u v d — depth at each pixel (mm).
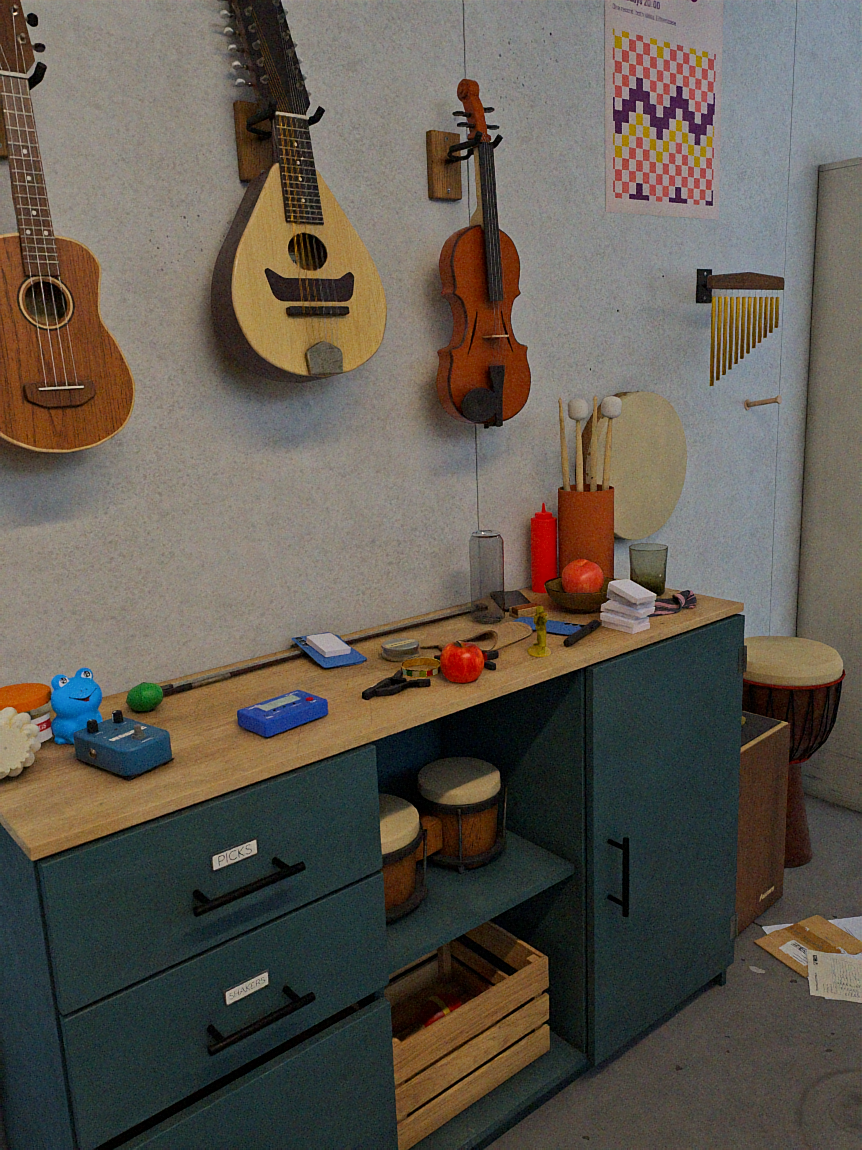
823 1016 1935
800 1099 1727
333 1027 1334
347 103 1597
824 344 2599
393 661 1579
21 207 1184
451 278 1655
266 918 1218
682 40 2111
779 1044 1863
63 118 1316
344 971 1316
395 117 1662
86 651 1446
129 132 1376
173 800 1116
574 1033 1760
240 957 1201
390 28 1629
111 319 1398
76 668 1440
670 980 1862
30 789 1155
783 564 2718
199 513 1532
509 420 1944
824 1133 1652
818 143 2516
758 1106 1715
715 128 2230
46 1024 1115
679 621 1742
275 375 1455
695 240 2246
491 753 1810
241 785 1173
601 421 2062
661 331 2215
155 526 1488
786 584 2745
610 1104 1732
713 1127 1673
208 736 1295
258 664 1564
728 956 1994
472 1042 1622
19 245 1191
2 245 1179
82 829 1050
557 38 1876
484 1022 1630
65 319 1233
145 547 1482
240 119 1462
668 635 1704
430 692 1428
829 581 2705
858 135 2636
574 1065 1731
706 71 2179
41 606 1393
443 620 1814
